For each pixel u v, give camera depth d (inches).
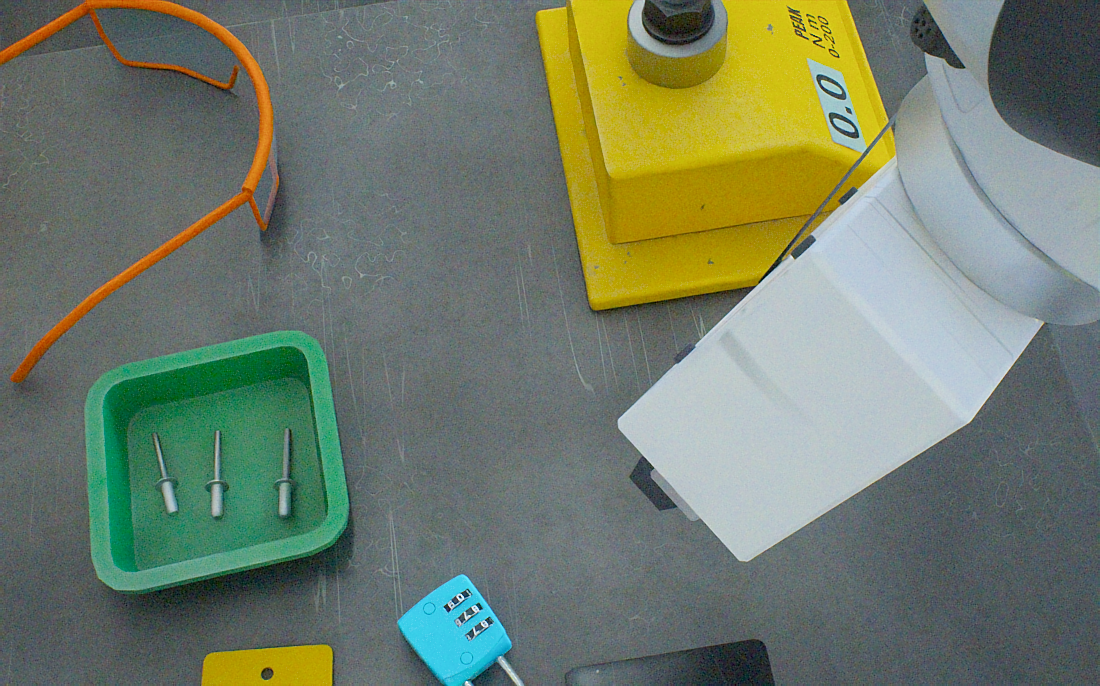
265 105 24.69
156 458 22.98
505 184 25.56
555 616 21.30
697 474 12.51
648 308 24.02
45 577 22.15
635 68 23.50
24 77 27.64
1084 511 21.65
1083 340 53.82
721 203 23.55
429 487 22.54
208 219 23.63
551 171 25.65
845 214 11.11
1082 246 9.82
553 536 21.98
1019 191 9.87
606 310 24.05
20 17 35.04
